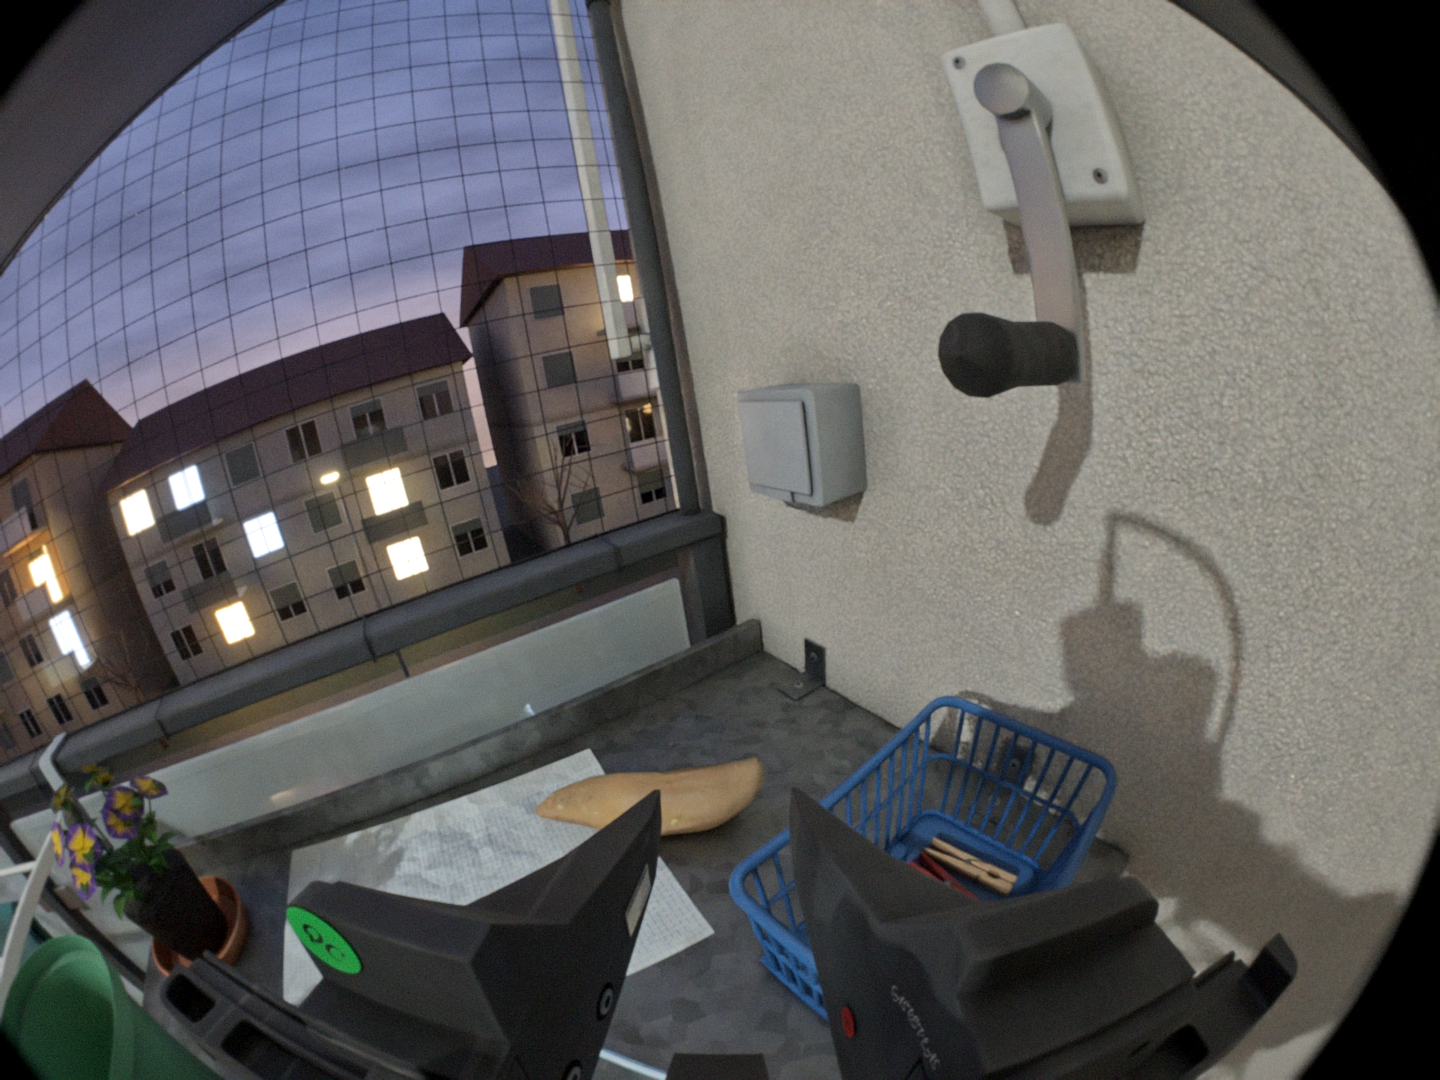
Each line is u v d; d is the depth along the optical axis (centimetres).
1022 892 23.5
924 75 18.6
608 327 55.9
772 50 25.9
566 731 49.2
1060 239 13.4
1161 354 15.8
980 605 32.2
